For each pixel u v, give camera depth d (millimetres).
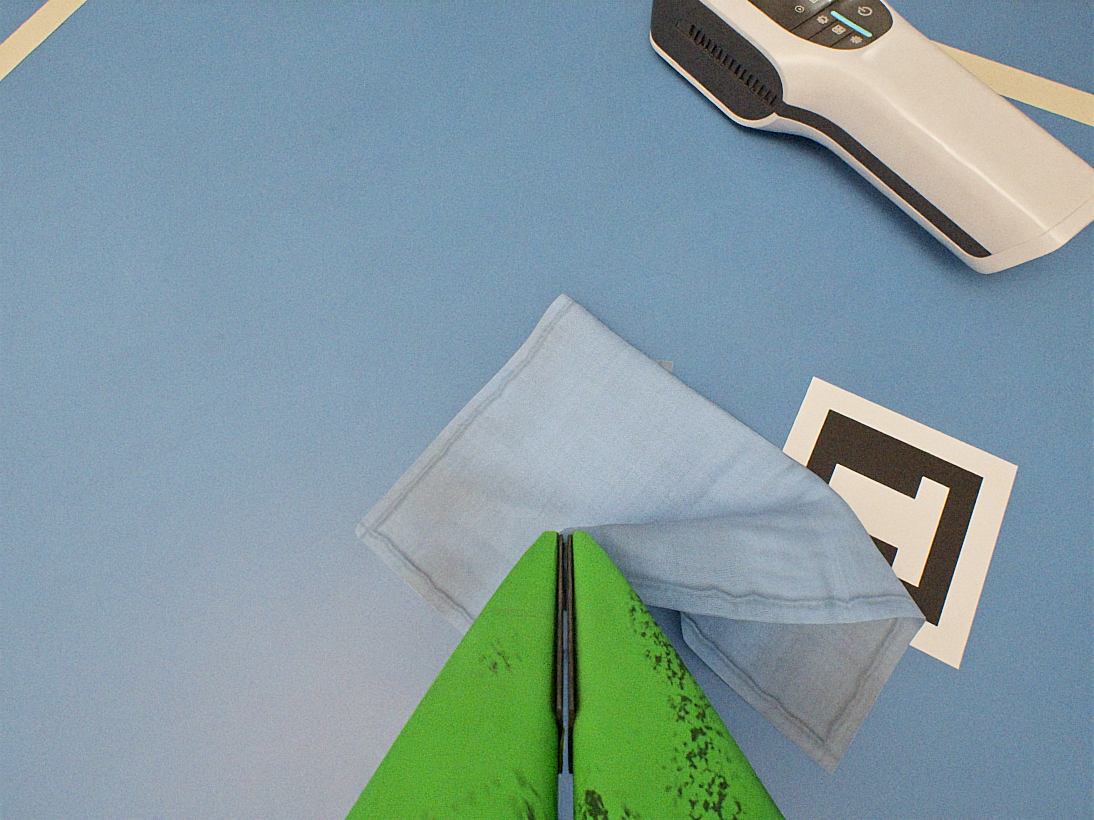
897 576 242
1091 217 226
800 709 226
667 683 123
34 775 229
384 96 331
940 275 284
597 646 132
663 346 277
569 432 259
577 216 302
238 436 271
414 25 348
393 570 249
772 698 228
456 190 309
